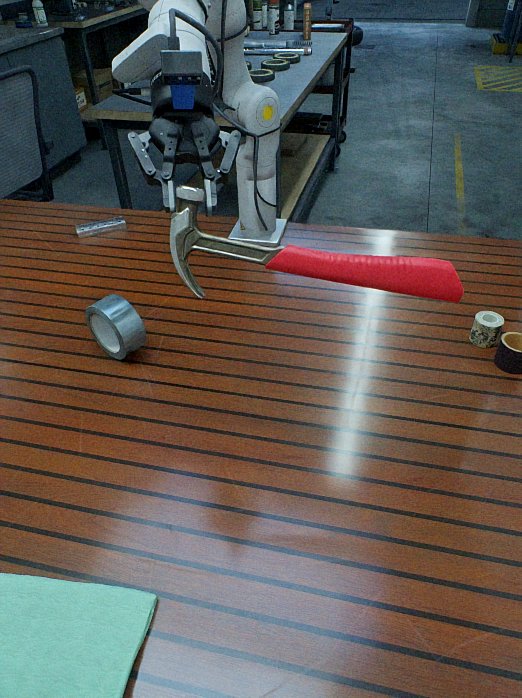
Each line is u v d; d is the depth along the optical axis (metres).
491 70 5.914
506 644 0.564
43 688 0.532
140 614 0.584
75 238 1.307
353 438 0.789
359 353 0.940
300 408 0.840
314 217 3.180
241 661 0.557
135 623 0.577
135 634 0.567
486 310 0.946
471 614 0.588
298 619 0.589
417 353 0.936
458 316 1.018
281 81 2.334
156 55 0.580
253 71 2.388
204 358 0.940
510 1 6.411
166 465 0.759
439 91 5.293
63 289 1.128
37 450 0.787
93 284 1.140
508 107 4.813
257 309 1.053
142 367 0.926
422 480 0.728
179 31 0.609
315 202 3.344
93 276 1.166
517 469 0.738
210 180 0.601
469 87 5.381
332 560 0.642
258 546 0.658
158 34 0.553
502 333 0.974
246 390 0.874
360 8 9.919
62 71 3.561
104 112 2.071
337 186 3.530
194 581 0.626
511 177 3.572
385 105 4.962
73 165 3.946
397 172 3.691
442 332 0.981
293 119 3.939
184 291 1.110
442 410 0.828
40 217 1.405
